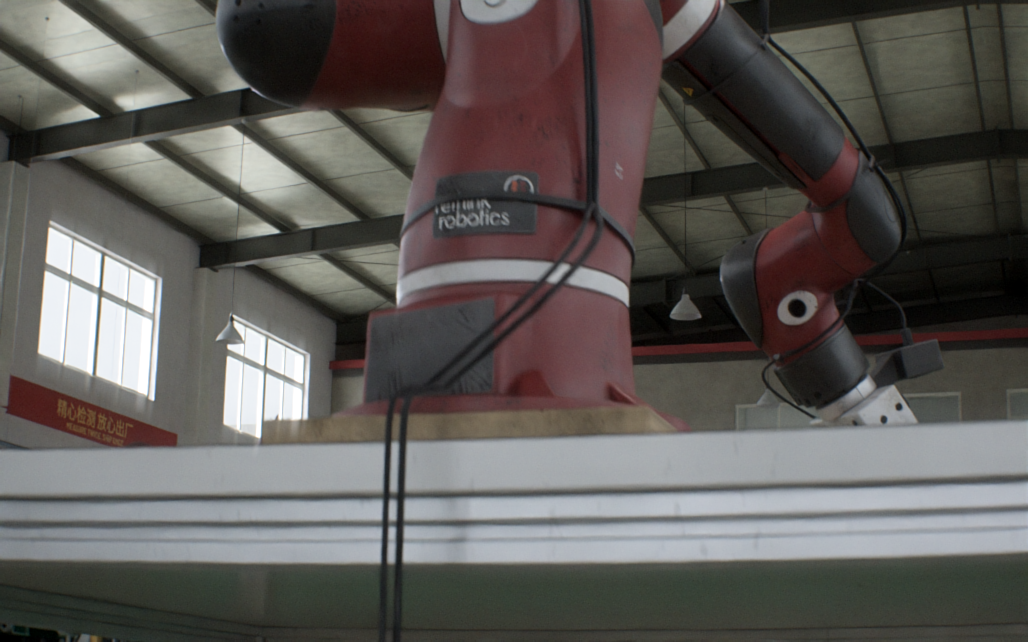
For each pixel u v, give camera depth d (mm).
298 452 910
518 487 870
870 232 1642
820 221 1663
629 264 1013
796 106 1588
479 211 966
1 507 970
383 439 910
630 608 1718
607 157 996
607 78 1015
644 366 32829
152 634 1967
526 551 871
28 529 971
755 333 1734
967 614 1797
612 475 856
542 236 963
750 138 1596
